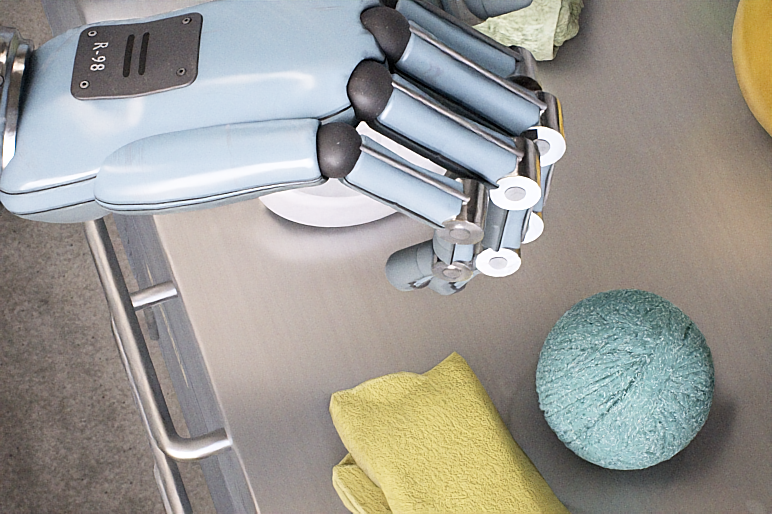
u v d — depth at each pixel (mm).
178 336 1165
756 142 765
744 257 740
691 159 760
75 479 1627
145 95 524
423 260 558
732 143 764
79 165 523
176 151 516
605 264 736
